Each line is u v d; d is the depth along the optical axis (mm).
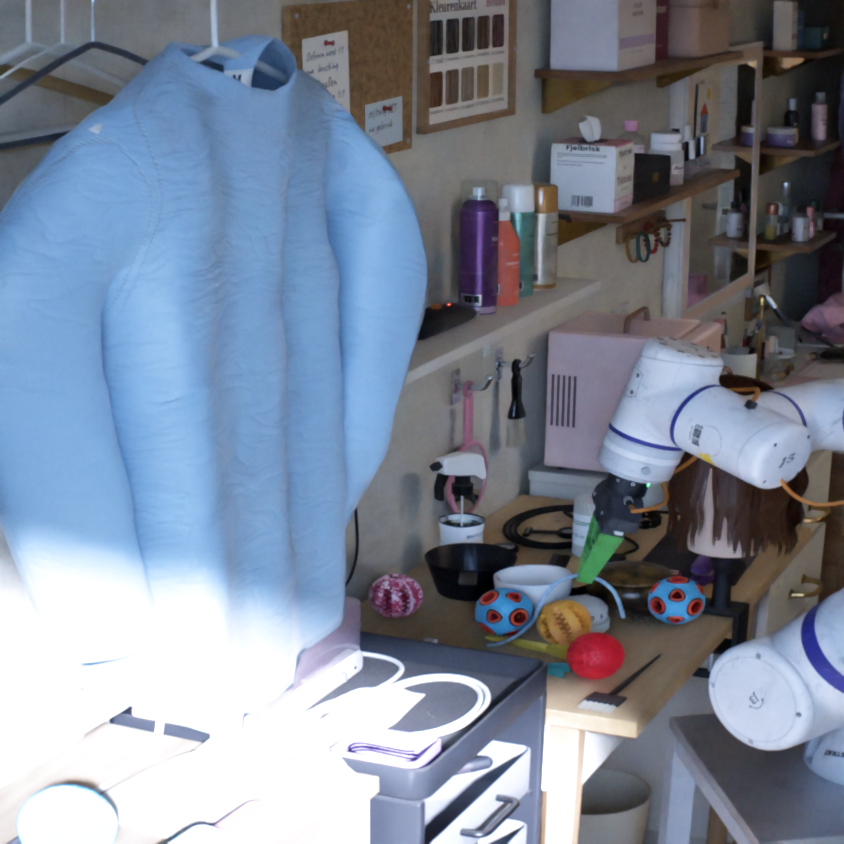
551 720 2272
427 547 2865
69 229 1447
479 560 2731
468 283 2682
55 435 1462
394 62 2545
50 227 1442
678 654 2445
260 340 1622
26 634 1947
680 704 3163
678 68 3197
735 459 2243
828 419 2311
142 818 1786
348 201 1814
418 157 2677
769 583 2751
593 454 3137
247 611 1638
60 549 1495
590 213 3047
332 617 1849
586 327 3149
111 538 1505
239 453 1609
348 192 1811
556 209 2850
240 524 1619
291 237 1725
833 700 2161
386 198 1804
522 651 2462
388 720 2111
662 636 2510
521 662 2236
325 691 2165
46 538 1489
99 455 1485
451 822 2161
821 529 3362
